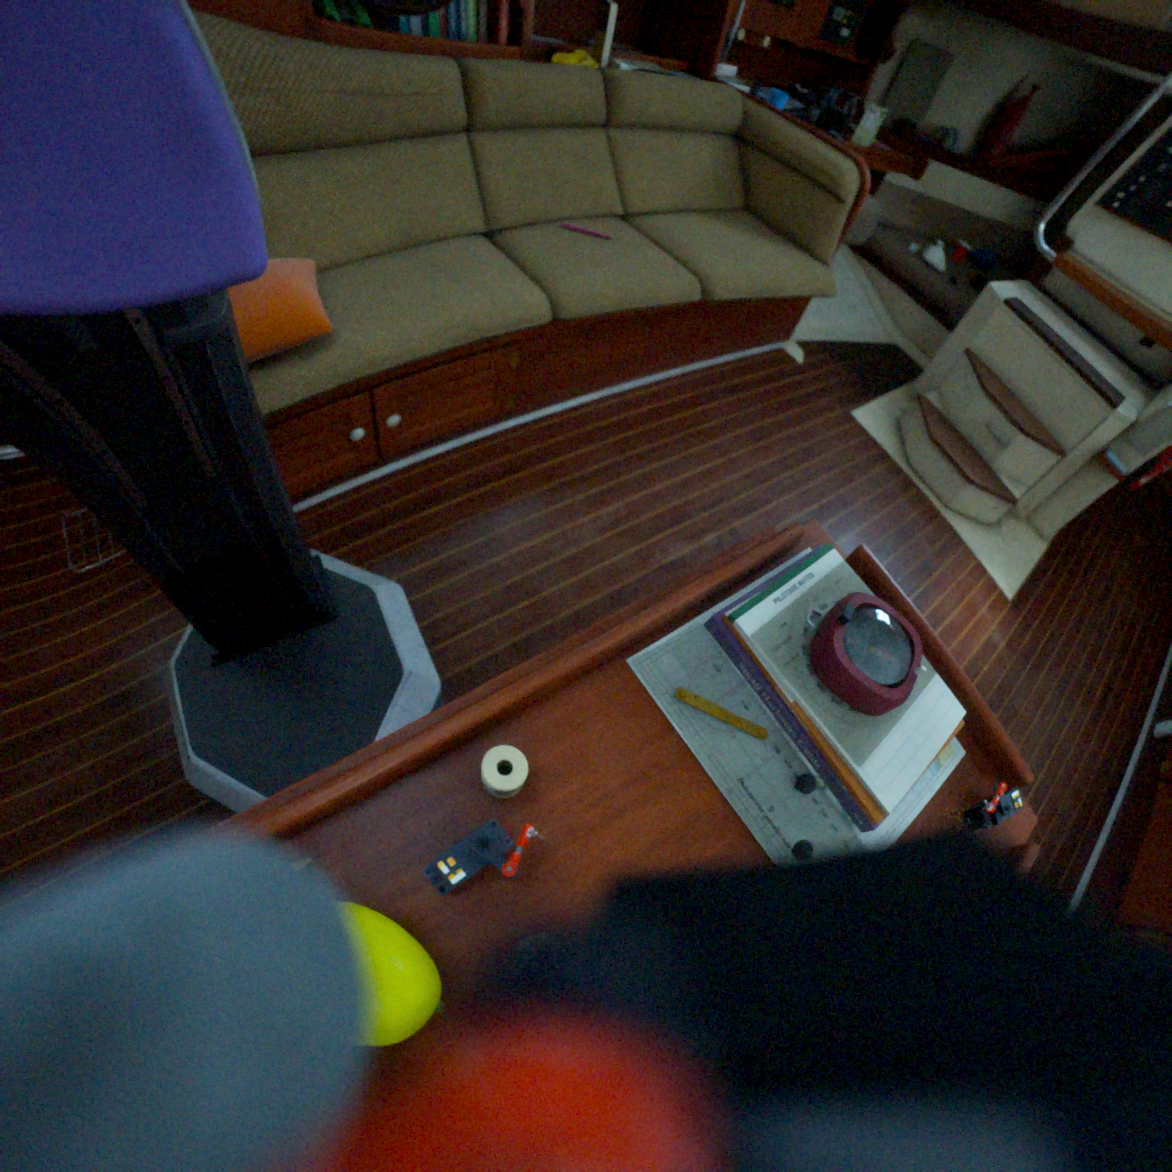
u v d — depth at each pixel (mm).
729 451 1622
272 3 933
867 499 1671
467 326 1083
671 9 1584
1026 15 1510
